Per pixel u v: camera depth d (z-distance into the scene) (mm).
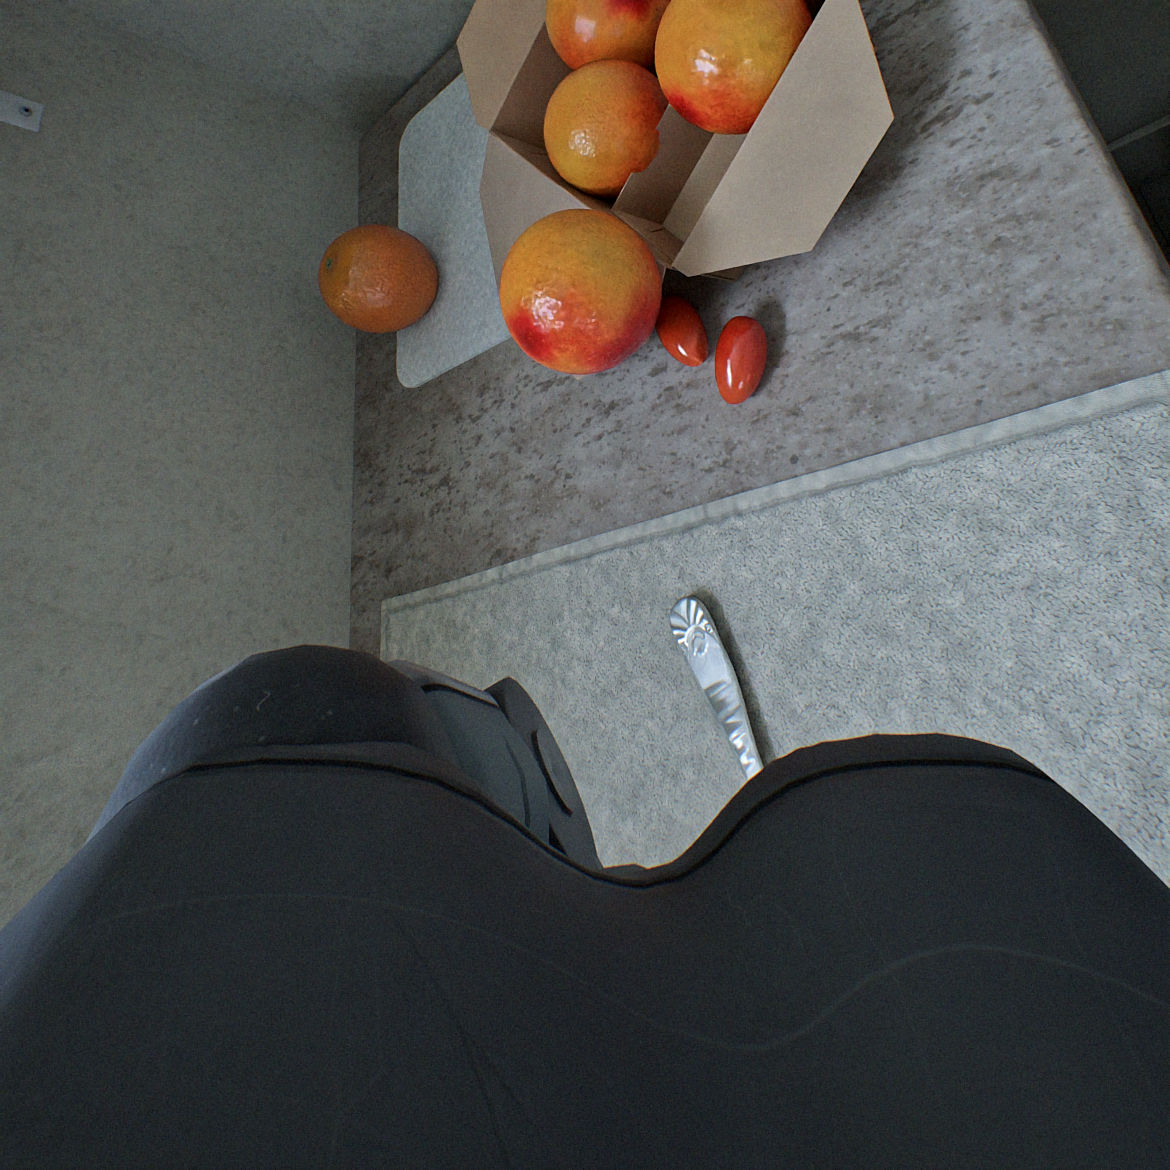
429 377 584
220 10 648
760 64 338
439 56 722
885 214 353
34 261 534
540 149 524
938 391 318
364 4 660
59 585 472
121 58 641
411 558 550
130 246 584
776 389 371
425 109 694
